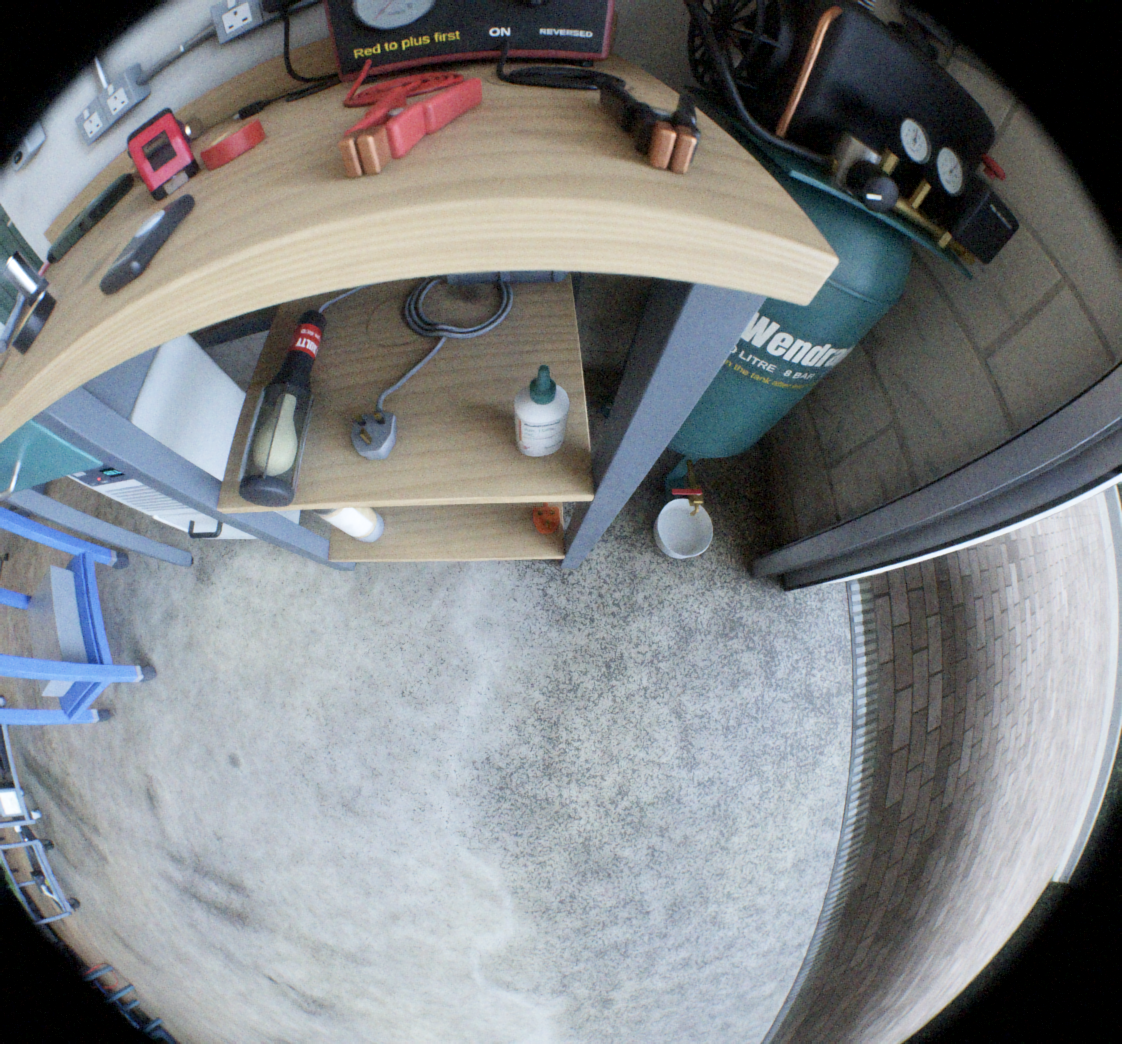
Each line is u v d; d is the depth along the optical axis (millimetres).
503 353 453
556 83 134
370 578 849
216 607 808
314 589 836
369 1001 472
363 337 459
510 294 471
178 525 695
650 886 657
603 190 93
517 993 532
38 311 83
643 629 836
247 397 433
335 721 755
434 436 419
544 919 627
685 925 612
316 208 91
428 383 439
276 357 452
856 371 577
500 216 95
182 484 326
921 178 134
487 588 852
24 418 99
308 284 109
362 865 651
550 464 414
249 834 638
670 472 878
